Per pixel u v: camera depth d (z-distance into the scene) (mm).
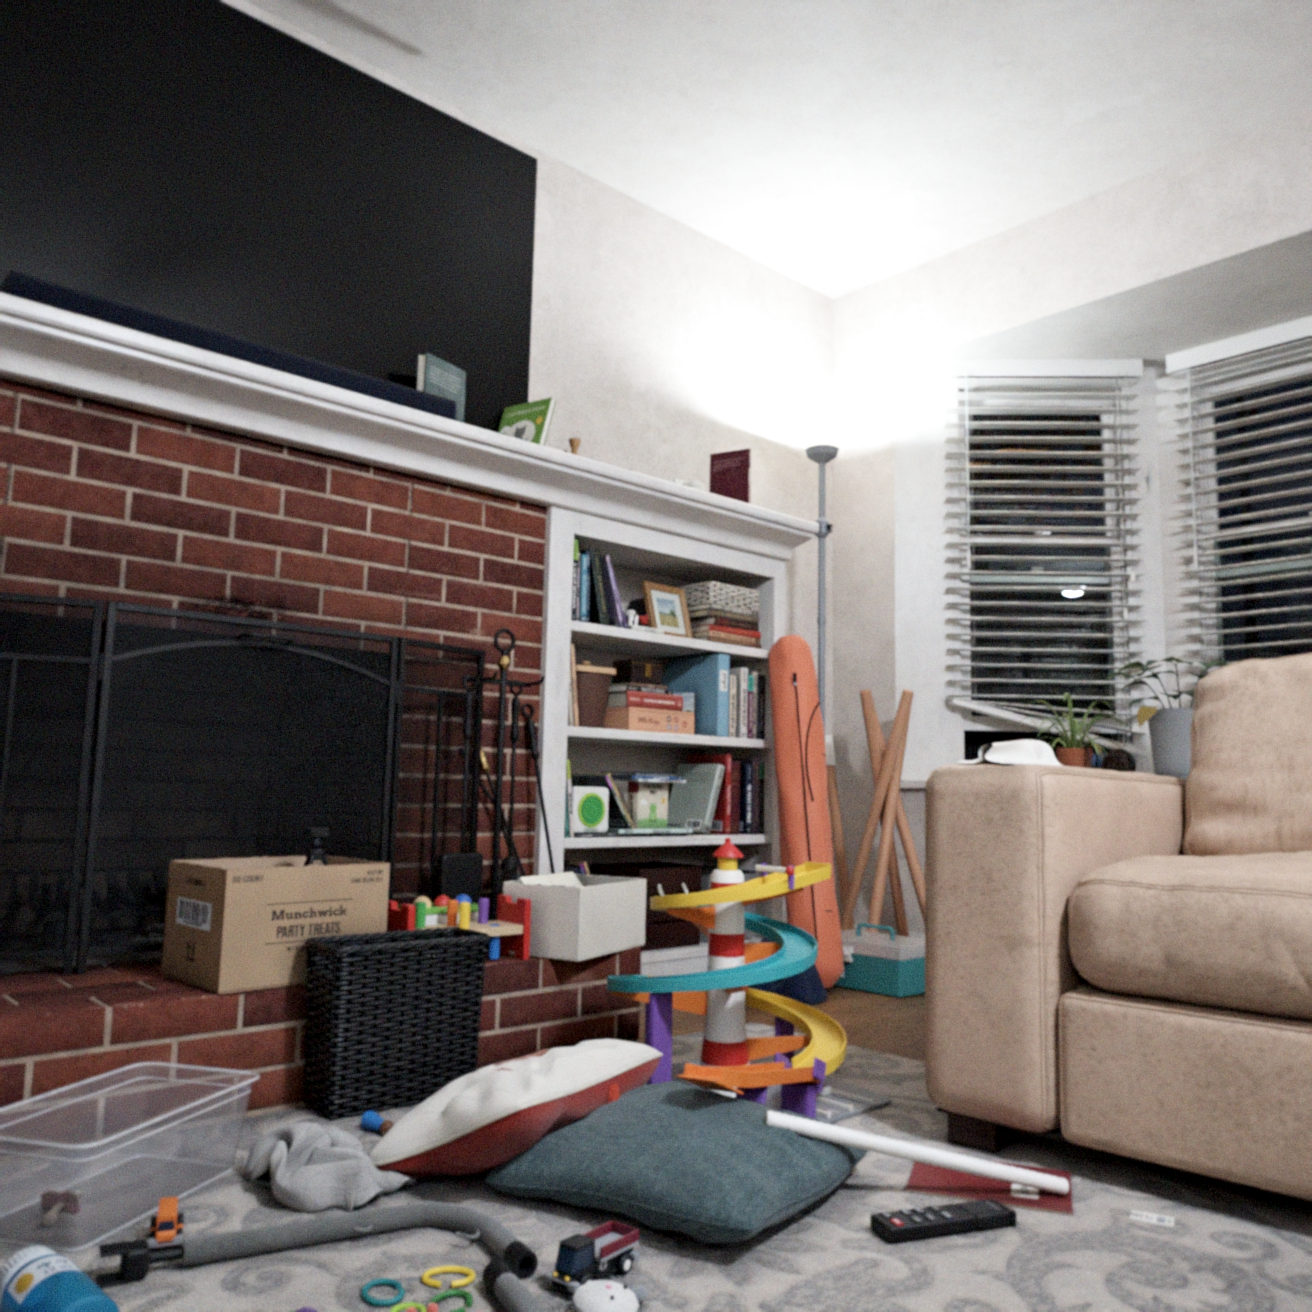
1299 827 1836
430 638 2534
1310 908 1374
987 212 3534
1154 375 3884
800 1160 1371
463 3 2640
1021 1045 1589
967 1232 1338
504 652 2498
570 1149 1399
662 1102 1486
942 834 1714
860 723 3885
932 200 3470
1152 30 2681
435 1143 1403
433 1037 1849
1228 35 2692
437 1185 1460
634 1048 1643
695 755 3282
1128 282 3301
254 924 1795
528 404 2808
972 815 1684
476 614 2625
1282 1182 1360
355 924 1926
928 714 3771
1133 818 1861
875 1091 1968
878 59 2809
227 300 2381
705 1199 1253
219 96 2403
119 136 2252
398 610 2483
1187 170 3201
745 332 3816
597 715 2884
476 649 2564
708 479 3631
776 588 3352
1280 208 2996
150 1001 1685
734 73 2876
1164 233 3233
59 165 2169
